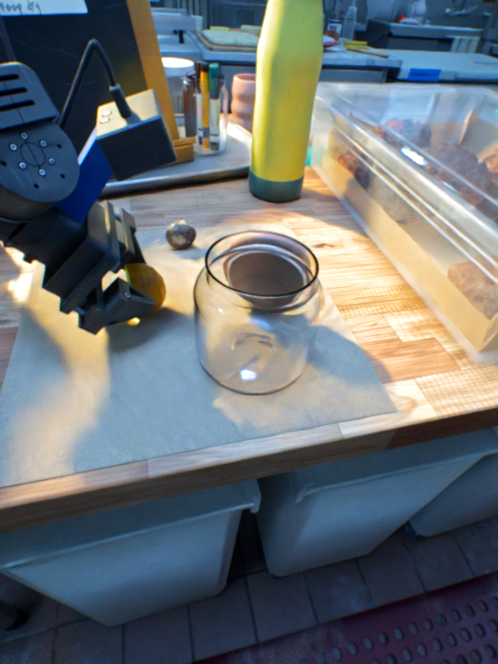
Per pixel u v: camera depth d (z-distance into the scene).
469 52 3.542
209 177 0.628
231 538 0.592
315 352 0.369
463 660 0.911
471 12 3.872
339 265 0.484
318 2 0.447
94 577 0.539
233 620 0.935
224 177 0.644
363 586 1.007
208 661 0.873
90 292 0.326
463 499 0.826
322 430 0.308
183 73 0.685
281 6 0.443
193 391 0.325
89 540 0.438
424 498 0.683
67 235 0.293
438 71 1.934
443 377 0.358
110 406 0.309
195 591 0.793
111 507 0.288
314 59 0.475
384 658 0.893
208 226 0.532
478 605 0.983
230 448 0.290
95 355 0.347
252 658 0.880
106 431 0.293
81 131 0.573
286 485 0.597
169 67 0.671
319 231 0.544
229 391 0.328
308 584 1.002
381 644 0.912
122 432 0.293
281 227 0.543
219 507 0.474
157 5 3.303
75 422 0.296
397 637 0.934
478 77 1.955
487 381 0.358
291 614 0.953
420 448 0.554
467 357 0.380
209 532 0.528
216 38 1.660
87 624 0.911
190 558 0.599
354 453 0.332
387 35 3.497
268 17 0.460
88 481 0.265
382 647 0.908
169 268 0.452
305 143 0.553
